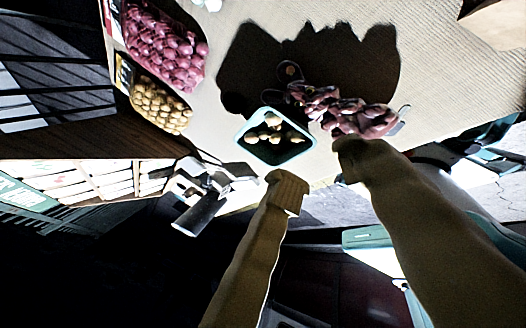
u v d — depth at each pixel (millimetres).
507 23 122
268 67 239
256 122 274
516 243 225
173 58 246
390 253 334
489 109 180
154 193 762
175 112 342
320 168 336
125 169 487
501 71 159
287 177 116
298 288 1454
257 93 274
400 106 210
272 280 1739
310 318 1184
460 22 147
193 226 481
